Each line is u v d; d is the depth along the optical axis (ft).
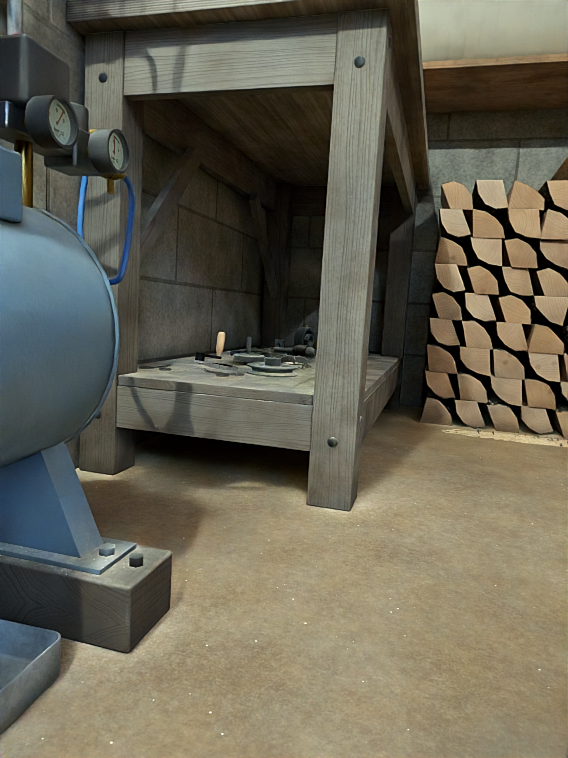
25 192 1.881
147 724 1.481
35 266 1.565
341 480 3.159
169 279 4.690
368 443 4.903
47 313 1.560
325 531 2.864
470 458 4.580
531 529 3.064
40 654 1.669
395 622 2.048
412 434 5.394
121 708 1.533
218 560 2.465
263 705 1.578
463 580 2.412
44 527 1.901
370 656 1.834
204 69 3.147
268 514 3.056
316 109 4.327
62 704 1.535
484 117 6.545
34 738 1.411
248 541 2.685
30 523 1.915
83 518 1.949
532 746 1.483
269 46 3.035
